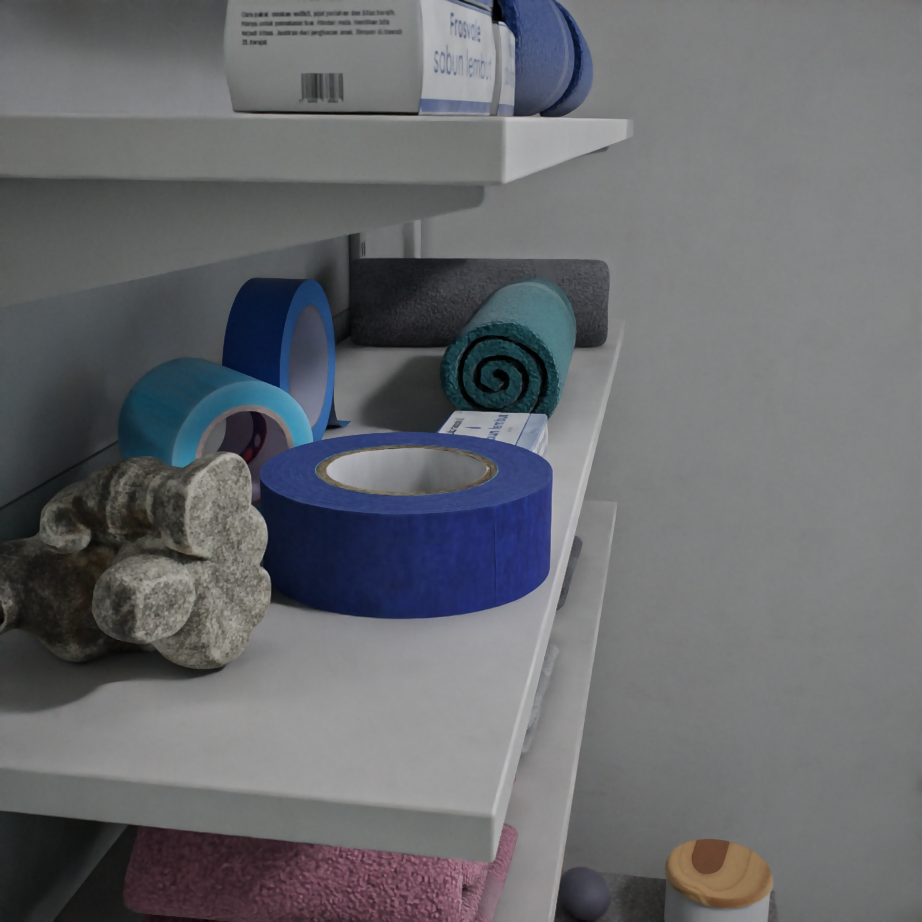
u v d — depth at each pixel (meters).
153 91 0.760
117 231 0.447
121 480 0.453
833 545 1.557
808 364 1.502
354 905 0.545
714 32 1.422
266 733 0.428
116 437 0.734
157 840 0.568
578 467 0.758
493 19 0.580
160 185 0.439
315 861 0.553
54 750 0.415
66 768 0.404
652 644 1.643
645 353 1.539
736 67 1.427
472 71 0.384
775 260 1.477
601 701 1.682
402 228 1.486
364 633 0.512
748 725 1.647
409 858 0.550
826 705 1.617
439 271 1.123
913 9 1.373
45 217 0.450
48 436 0.652
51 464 0.657
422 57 0.335
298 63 0.344
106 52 0.695
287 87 0.346
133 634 0.423
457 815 0.381
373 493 0.541
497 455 0.604
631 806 1.716
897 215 1.435
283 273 1.036
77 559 0.463
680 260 1.500
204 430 0.611
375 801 0.386
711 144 1.456
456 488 0.550
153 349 0.780
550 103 0.781
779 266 1.478
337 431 0.840
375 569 0.521
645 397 1.555
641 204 1.491
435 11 0.341
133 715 0.440
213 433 0.833
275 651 0.494
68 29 0.650
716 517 1.578
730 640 1.619
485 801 0.386
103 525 0.456
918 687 1.584
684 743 1.673
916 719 1.596
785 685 1.621
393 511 0.517
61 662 0.482
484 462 0.592
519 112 0.721
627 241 1.506
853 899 1.685
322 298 0.785
